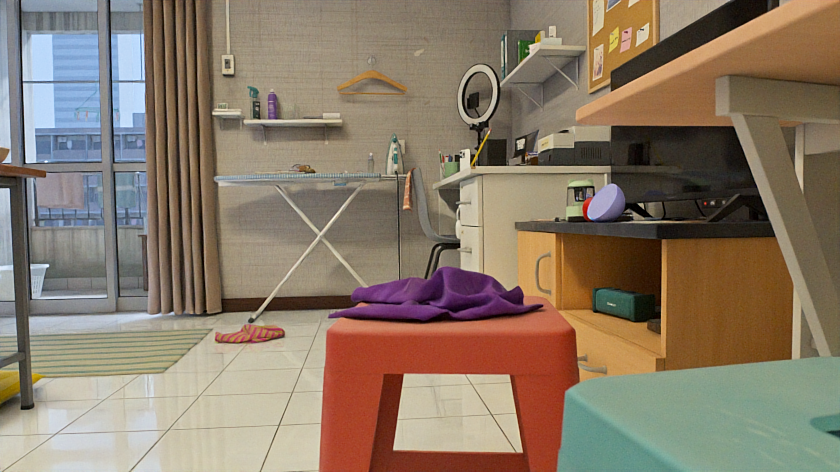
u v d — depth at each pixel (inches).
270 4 136.05
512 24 140.40
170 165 127.22
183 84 127.42
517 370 22.73
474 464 34.39
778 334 42.24
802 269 24.11
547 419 22.63
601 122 33.94
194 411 65.70
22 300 65.76
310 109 138.20
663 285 41.51
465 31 141.19
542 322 24.96
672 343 41.38
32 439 57.13
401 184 141.33
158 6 126.09
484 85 142.31
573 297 63.02
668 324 41.27
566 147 81.65
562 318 25.41
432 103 141.18
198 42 126.94
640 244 63.55
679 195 55.25
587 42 92.58
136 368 84.23
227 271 137.95
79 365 86.66
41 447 55.07
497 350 22.81
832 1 14.77
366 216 140.80
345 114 139.12
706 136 50.54
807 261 24.19
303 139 138.36
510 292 28.31
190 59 127.01
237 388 74.68
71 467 50.52
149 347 98.93
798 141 35.68
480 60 141.92
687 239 41.12
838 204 35.72
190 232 129.69
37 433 58.80
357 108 139.35
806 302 24.67
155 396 71.47
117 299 139.59
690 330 41.48
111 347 99.19
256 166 137.51
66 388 75.08
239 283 138.38
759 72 22.12
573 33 100.32
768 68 21.50
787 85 23.38
